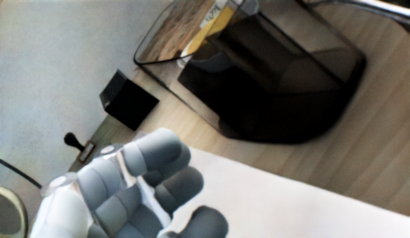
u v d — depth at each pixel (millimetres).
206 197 140
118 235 102
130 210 95
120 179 80
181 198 108
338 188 123
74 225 54
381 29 153
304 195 98
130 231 102
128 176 83
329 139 141
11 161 623
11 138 620
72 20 605
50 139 620
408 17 75
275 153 164
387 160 114
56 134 620
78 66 611
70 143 522
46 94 615
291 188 104
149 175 101
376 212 78
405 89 124
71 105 616
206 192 142
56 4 603
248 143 188
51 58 610
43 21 605
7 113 617
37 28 606
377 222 76
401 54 135
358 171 121
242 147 191
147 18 605
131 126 391
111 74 612
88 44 608
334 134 140
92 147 525
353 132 132
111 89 419
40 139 620
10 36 607
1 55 609
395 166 110
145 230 102
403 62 132
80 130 619
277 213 103
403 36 139
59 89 614
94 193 73
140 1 603
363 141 126
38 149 622
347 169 125
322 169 135
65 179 75
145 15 605
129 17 605
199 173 110
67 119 618
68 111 617
